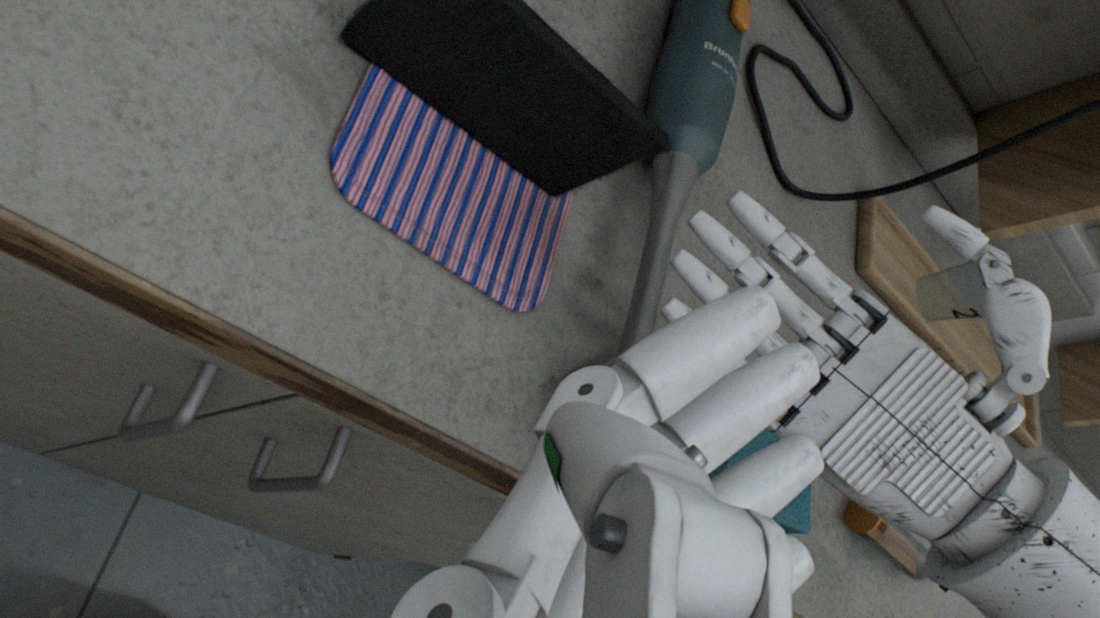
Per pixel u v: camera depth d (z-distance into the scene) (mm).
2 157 285
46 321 448
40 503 1022
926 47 827
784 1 787
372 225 392
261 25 369
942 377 348
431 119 427
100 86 314
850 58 861
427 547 845
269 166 359
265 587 1204
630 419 88
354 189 384
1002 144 606
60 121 301
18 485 1009
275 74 370
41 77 299
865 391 353
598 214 518
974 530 331
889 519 352
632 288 529
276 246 354
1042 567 310
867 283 799
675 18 587
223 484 803
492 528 115
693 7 576
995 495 333
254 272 344
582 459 81
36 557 1009
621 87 563
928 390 348
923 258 891
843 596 650
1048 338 333
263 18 371
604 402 127
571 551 118
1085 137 797
